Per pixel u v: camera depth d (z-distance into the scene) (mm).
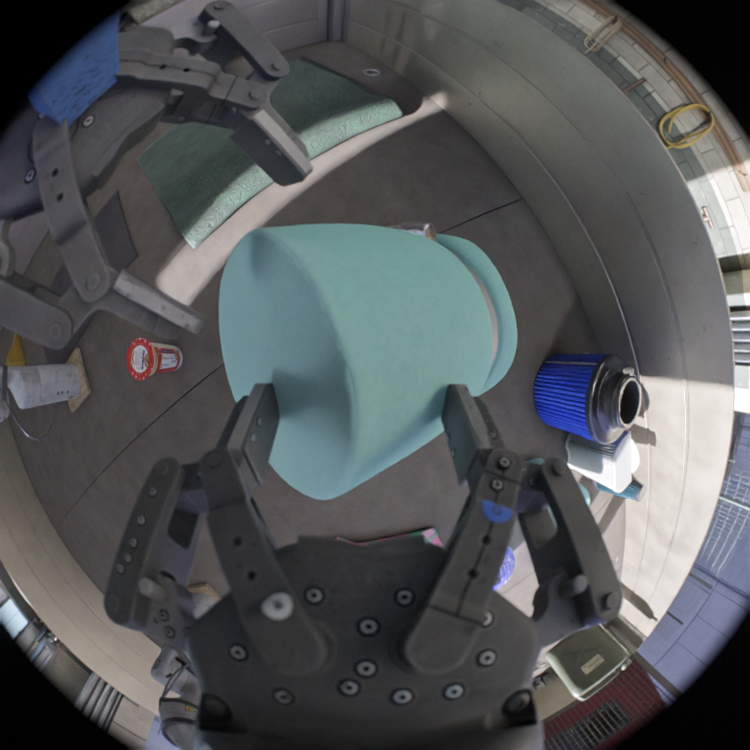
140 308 65
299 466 122
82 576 396
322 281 79
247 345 127
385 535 513
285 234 87
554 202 424
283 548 55
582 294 512
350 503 500
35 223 257
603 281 428
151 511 53
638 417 476
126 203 399
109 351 426
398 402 95
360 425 86
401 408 97
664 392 364
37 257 341
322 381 89
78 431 420
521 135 360
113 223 395
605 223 337
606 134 195
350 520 503
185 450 461
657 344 348
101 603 390
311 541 57
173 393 452
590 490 572
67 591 262
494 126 397
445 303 112
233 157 423
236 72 51
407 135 463
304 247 84
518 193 496
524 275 508
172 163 402
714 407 214
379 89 443
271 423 107
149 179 399
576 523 54
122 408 438
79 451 422
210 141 411
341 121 420
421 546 57
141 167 389
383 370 88
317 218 460
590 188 316
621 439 381
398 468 505
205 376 458
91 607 323
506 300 170
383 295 91
